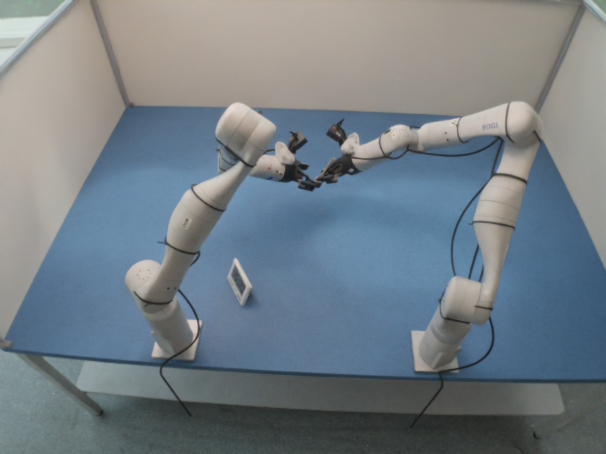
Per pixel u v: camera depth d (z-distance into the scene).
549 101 1.747
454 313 0.923
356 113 1.906
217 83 1.845
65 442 1.637
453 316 0.937
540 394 1.550
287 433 1.681
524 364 1.146
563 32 1.569
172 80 1.842
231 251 1.403
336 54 1.713
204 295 1.293
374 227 1.471
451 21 1.577
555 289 1.304
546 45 1.616
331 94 1.860
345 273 1.347
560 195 1.576
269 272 1.349
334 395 1.561
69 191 1.518
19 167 1.236
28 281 1.300
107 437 1.657
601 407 1.722
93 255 1.389
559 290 1.301
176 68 1.796
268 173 1.230
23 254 1.272
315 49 1.702
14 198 1.221
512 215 0.909
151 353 1.169
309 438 1.669
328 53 1.712
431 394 1.560
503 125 0.926
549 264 1.367
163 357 1.150
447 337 1.003
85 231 1.456
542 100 1.792
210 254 1.394
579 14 1.490
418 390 1.571
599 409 1.717
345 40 1.665
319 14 1.590
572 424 1.681
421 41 1.647
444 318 0.949
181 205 0.881
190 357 1.150
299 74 1.793
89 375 1.598
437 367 1.130
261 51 1.720
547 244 1.422
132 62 1.781
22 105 1.231
